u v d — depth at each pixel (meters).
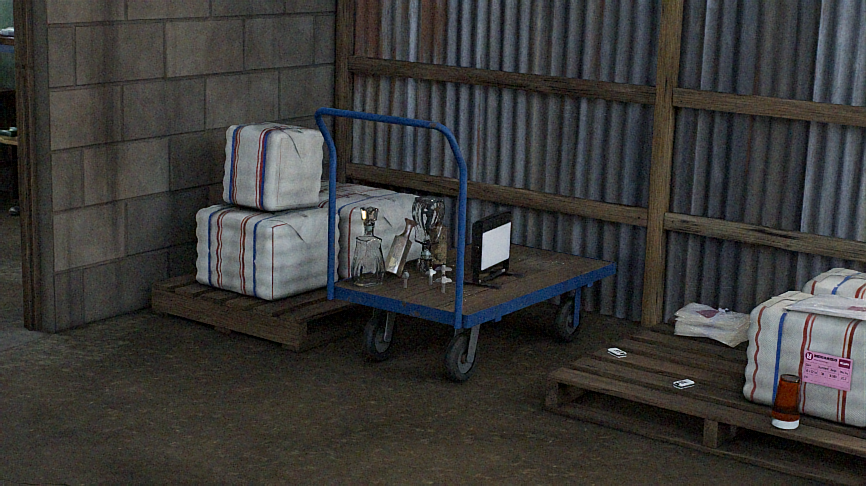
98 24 5.277
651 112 5.577
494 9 5.936
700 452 4.320
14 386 4.715
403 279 5.118
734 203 5.437
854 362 4.149
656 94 5.492
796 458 4.297
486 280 5.096
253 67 6.003
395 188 6.419
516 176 6.011
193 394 4.695
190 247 5.860
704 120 5.453
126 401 4.605
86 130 5.303
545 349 5.337
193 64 5.708
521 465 4.166
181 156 5.733
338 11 6.369
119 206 5.499
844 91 5.115
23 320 5.489
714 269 5.539
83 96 5.265
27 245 5.274
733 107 5.311
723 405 4.425
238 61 5.920
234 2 5.846
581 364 4.737
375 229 5.687
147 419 4.445
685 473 4.147
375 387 4.829
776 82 5.257
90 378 4.823
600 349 5.361
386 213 5.736
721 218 5.480
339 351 5.225
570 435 4.429
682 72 5.482
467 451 4.264
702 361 4.816
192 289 5.536
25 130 5.183
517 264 5.409
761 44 5.265
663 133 5.500
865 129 5.086
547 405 4.645
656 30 5.511
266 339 5.345
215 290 5.586
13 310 5.623
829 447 4.076
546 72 5.850
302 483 3.977
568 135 5.825
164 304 5.592
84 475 3.982
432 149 6.244
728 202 5.441
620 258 5.766
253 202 5.426
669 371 4.693
